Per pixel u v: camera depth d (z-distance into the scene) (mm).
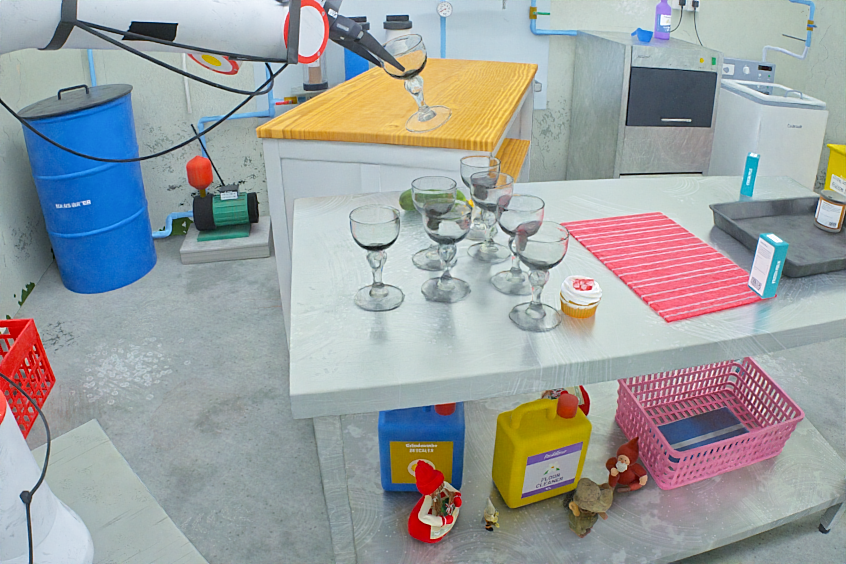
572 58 3019
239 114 2878
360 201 1356
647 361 851
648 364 854
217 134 2942
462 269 1069
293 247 1159
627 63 2485
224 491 1632
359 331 906
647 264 1067
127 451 1754
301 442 1814
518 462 1246
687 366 872
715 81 2564
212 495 1616
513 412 1254
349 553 1000
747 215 1259
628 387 1556
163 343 2277
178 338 2308
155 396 1995
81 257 2527
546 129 3196
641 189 1416
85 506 634
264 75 2828
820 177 3268
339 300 985
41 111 2216
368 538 1268
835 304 935
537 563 1194
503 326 910
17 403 1925
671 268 1052
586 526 1220
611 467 1364
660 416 1573
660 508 1297
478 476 1425
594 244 1141
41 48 452
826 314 908
